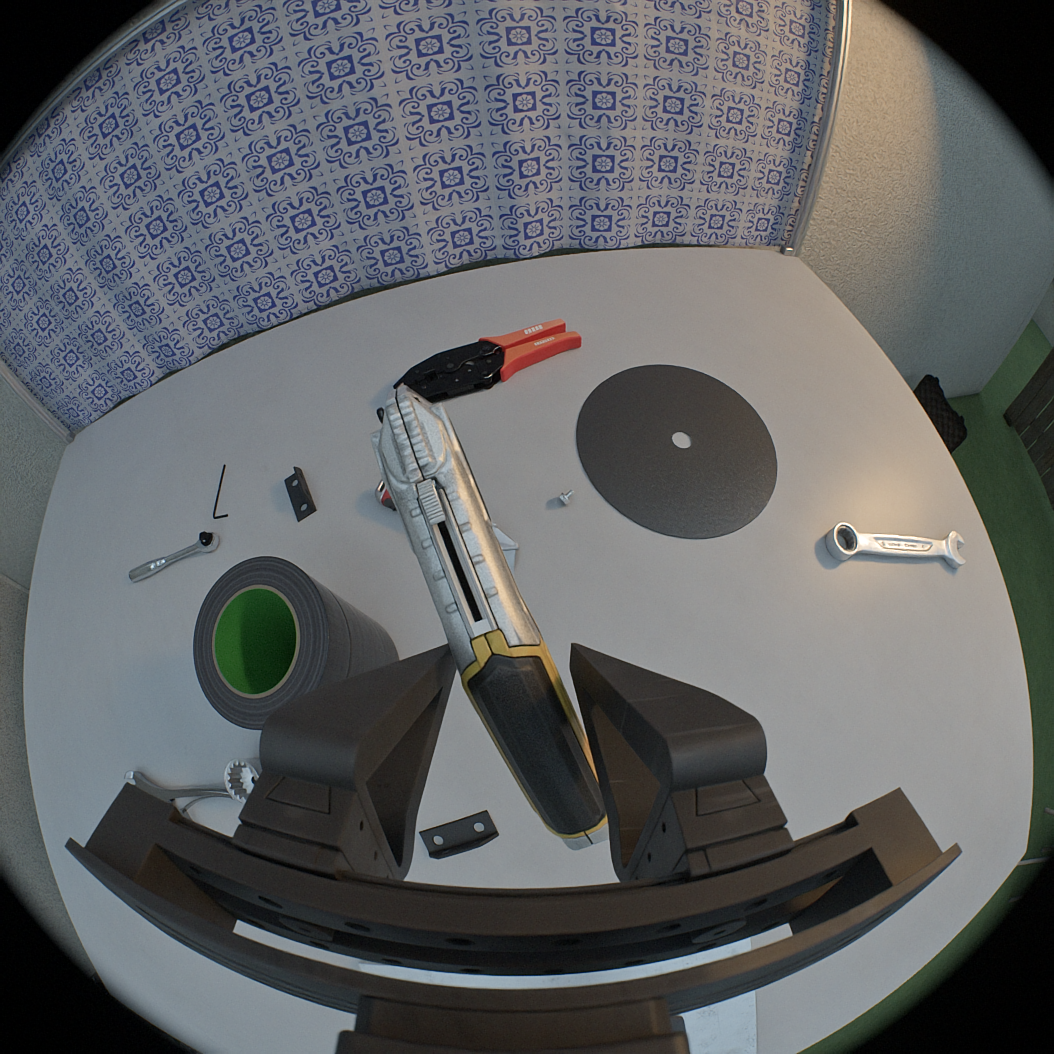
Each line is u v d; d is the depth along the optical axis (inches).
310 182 16.94
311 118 13.38
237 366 22.75
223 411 21.02
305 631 9.60
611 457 17.55
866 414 18.07
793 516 15.90
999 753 8.80
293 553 16.69
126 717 13.31
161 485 19.14
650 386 19.14
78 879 7.56
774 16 7.96
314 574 16.22
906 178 19.40
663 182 20.96
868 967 5.48
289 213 18.05
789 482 16.60
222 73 8.49
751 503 16.21
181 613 15.70
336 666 9.75
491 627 4.38
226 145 12.62
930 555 13.90
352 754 2.43
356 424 19.42
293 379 21.40
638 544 15.91
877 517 15.49
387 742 3.00
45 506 31.30
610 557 15.77
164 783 12.02
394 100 13.88
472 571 4.51
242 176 14.75
